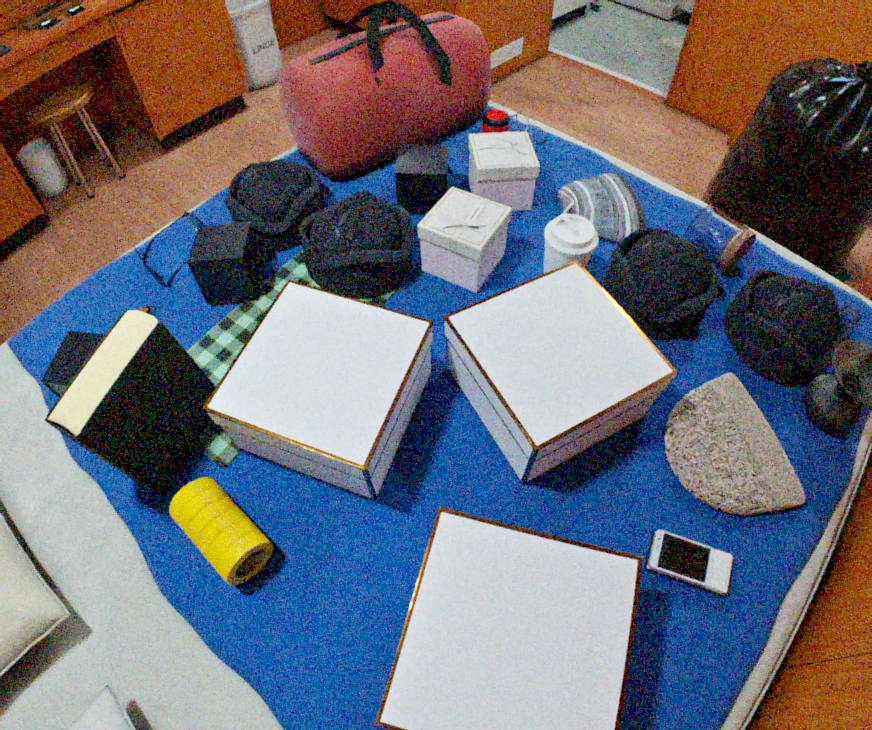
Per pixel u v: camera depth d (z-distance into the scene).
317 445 0.668
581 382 0.719
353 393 0.710
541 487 0.782
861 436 0.825
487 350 0.749
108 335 0.655
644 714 0.606
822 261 1.653
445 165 1.038
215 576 0.708
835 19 1.603
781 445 0.812
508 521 0.754
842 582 0.706
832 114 1.274
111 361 0.633
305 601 0.692
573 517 0.756
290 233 1.035
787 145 1.387
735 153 1.630
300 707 0.616
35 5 1.716
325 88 1.014
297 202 1.000
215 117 2.426
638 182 1.183
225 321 0.957
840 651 0.584
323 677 0.638
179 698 0.619
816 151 1.322
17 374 0.907
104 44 1.925
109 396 0.610
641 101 2.529
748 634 0.653
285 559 0.724
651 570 0.700
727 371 0.893
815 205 1.452
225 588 0.699
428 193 1.066
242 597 0.693
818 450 0.804
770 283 0.863
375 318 0.779
